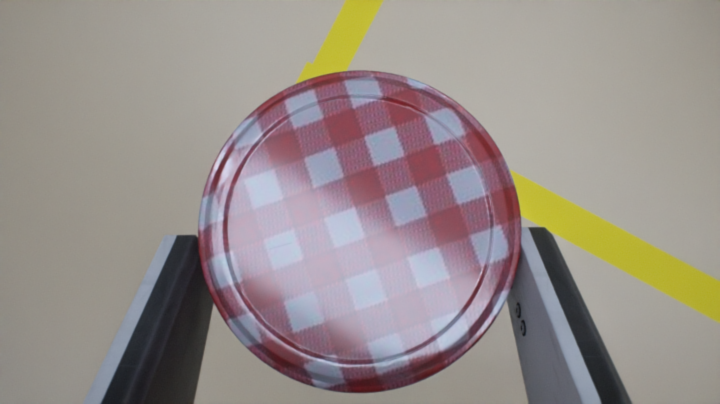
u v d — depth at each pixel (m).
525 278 0.129
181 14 0.392
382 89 0.134
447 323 0.128
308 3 0.382
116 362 0.105
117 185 0.396
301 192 0.133
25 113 0.404
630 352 0.356
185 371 0.124
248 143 0.134
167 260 0.130
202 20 0.391
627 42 0.359
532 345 0.125
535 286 0.122
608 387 0.098
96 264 0.397
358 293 0.129
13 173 0.405
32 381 0.401
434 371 0.128
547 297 0.117
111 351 0.108
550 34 0.364
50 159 0.402
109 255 0.396
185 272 0.128
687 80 0.354
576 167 0.361
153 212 0.393
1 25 0.407
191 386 0.127
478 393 0.366
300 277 0.131
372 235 0.131
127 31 0.397
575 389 0.099
